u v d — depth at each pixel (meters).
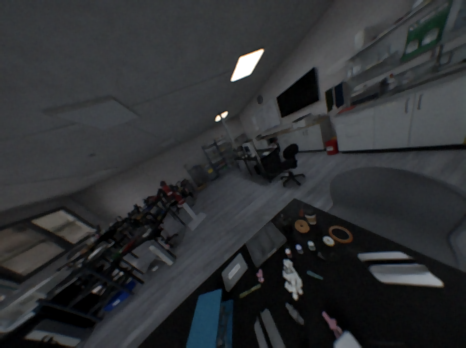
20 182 2.016
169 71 1.325
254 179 3.346
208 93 2.284
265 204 2.103
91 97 1.161
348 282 0.439
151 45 1.002
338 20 1.864
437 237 0.586
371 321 0.363
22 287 2.762
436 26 1.395
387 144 1.700
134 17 0.813
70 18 0.713
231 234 1.865
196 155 5.739
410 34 1.502
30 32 0.709
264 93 3.842
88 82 1.031
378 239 0.502
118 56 0.959
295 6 1.501
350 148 2.094
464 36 1.319
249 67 2.149
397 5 1.496
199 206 3.639
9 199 2.428
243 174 4.250
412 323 0.342
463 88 1.178
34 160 1.650
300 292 0.439
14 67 0.803
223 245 1.746
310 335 0.386
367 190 0.761
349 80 2.060
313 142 2.837
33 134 1.264
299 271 0.529
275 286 0.525
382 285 0.405
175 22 0.946
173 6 0.861
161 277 1.816
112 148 2.340
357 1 1.677
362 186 0.777
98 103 1.214
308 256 0.561
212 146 6.002
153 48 1.029
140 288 1.845
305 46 2.330
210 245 1.884
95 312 1.864
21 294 2.525
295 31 1.988
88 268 1.552
